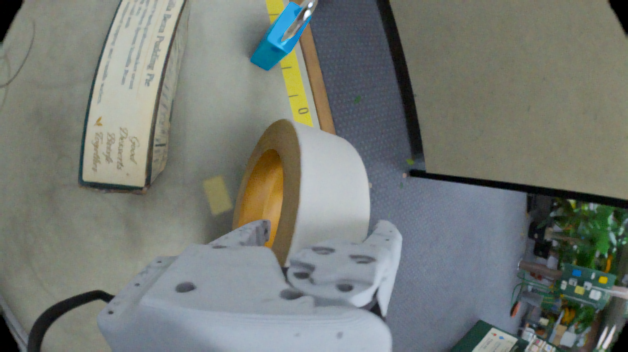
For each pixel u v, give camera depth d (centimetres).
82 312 14.4
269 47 16.3
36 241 12.3
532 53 70.0
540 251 310.4
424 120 132.2
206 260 5.5
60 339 12.7
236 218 19.1
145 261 17.3
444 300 195.3
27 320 10.6
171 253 18.3
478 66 94.0
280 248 11.2
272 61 18.2
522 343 184.9
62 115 13.1
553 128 72.7
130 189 9.5
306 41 21.7
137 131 9.3
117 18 7.8
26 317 10.6
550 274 241.6
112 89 8.5
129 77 8.8
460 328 223.5
